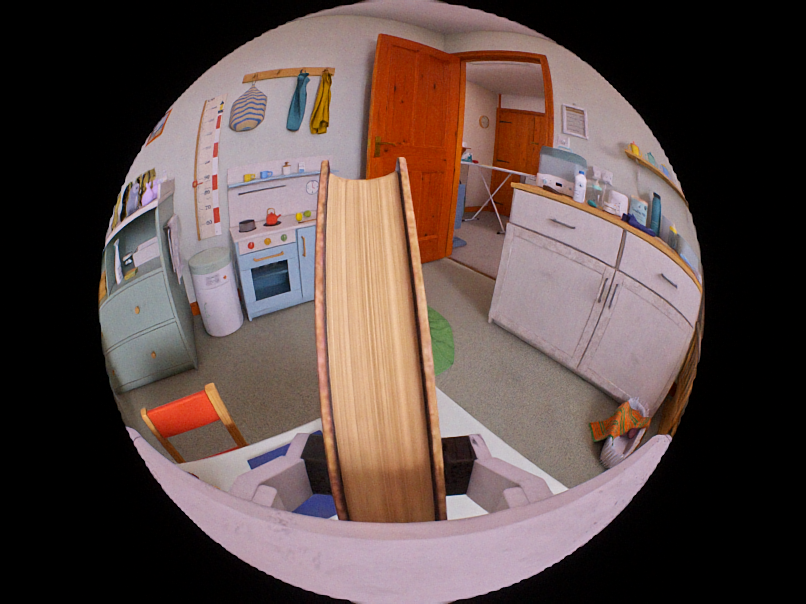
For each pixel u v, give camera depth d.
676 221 0.832
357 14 1.015
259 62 0.997
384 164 1.799
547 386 1.264
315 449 0.081
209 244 1.490
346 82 1.507
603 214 0.971
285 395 1.143
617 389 1.068
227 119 1.156
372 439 0.078
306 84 1.288
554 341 1.372
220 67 0.747
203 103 0.929
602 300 1.088
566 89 1.132
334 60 1.336
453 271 2.399
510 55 1.281
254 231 1.432
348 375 0.083
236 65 0.871
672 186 0.698
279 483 0.064
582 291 1.175
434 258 2.549
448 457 0.079
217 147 1.214
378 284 0.092
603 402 1.126
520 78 2.561
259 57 0.956
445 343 1.532
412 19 1.221
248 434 0.925
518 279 1.473
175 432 0.428
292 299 1.710
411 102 1.678
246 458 0.386
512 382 1.297
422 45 1.402
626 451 0.752
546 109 1.356
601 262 1.050
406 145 1.835
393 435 0.079
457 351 1.495
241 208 1.508
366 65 1.495
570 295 1.236
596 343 1.156
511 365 1.406
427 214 2.280
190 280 1.483
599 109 1.007
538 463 0.883
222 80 0.898
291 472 0.069
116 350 0.699
